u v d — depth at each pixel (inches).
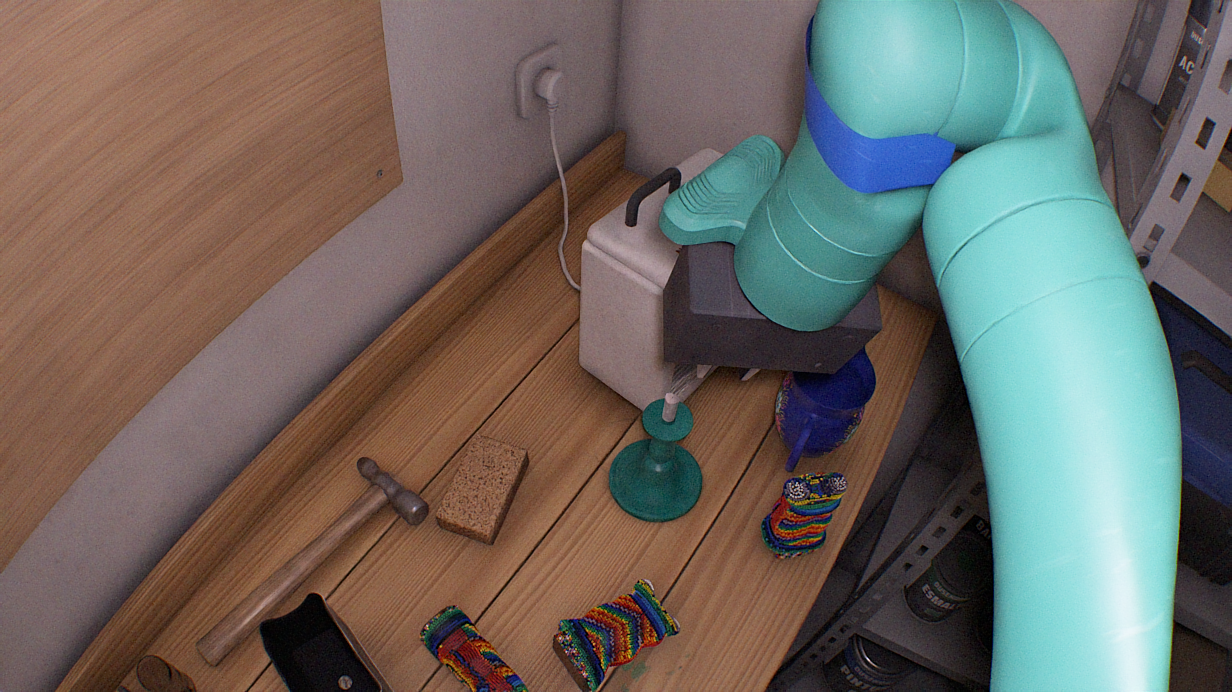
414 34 25.25
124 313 18.26
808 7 31.63
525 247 38.90
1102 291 5.98
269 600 24.94
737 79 36.87
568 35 34.53
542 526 29.22
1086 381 5.76
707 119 39.77
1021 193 6.77
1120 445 5.32
